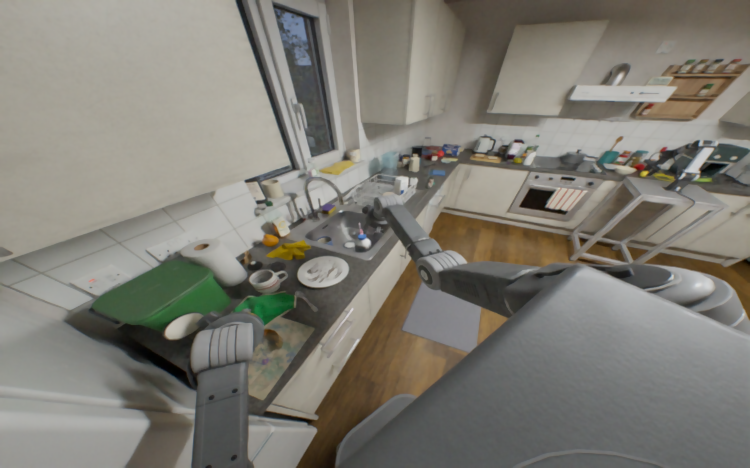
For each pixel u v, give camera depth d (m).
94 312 0.582
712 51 1.630
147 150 0.393
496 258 2.206
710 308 0.142
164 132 0.405
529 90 1.930
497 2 1.843
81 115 0.320
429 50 1.305
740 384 0.080
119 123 0.354
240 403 0.294
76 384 0.289
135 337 0.670
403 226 0.578
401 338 1.497
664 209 1.901
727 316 0.142
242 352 0.319
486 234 2.563
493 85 2.230
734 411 0.074
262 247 1.045
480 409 0.073
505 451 0.065
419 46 1.174
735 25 1.526
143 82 0.361
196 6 0.384
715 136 1.914
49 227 0.330
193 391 0.562
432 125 2.712
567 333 0.096
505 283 0.287
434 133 2.769
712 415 0.073
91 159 0.342
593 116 2.112
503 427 0.069
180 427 0.339
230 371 0.309
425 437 0.067
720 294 0.149
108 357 0.474
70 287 0.580
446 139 2.767
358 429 0.925
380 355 1.401
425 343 1.470
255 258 0.979
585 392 0.078
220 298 0.722
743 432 0.069
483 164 2.280
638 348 0.091
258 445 0.582
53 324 0.504
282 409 0.724
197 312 0.596
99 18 0.305
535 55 1.769
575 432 0.069
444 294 1.813
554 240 2.478
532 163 2.248
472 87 2.304
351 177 1.623
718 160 1.791
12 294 0.507
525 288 0.250
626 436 0.068
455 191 2.646
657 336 0.095
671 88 1.557
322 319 0.728
